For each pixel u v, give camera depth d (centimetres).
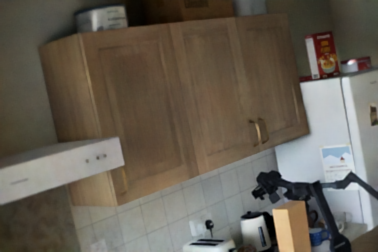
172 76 271.2
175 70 272.8
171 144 268.5
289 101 339.0
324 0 436.7
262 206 366.8
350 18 434.3
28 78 251.2
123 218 285.9
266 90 323.4
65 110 251.7
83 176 217.5
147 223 297.1
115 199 243.5
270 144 323.1
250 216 320.0
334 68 355.7
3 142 240.7
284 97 335.5
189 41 281.6
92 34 238.7
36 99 253.7
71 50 240.0
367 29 427.8
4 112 241.8
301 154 361.4
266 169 371.9
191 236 319.6
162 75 267.3
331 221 258.7
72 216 263.7
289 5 401.8
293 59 344.3
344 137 339.8
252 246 319.0
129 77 252.3
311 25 420.9
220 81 295.8
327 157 350.0
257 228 318.6
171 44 271.8
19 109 247.2
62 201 260.3
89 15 250.8
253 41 317.5
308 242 308.4
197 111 282.3
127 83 251.3
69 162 213.3
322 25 432.1
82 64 237.3
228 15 310.6
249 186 358.5
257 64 319.0
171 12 285.5
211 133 288.7
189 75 279.5
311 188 260.4
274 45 331.4
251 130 311.6
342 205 350.9
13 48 246.3
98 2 281.5
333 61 355.3
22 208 245.1
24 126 248.6
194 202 322.9
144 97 258.1
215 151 291.1
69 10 268.7
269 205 372.1
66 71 245.2
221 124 294.5
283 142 332.1
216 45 295.1
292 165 367.5
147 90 259.6
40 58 255.3
